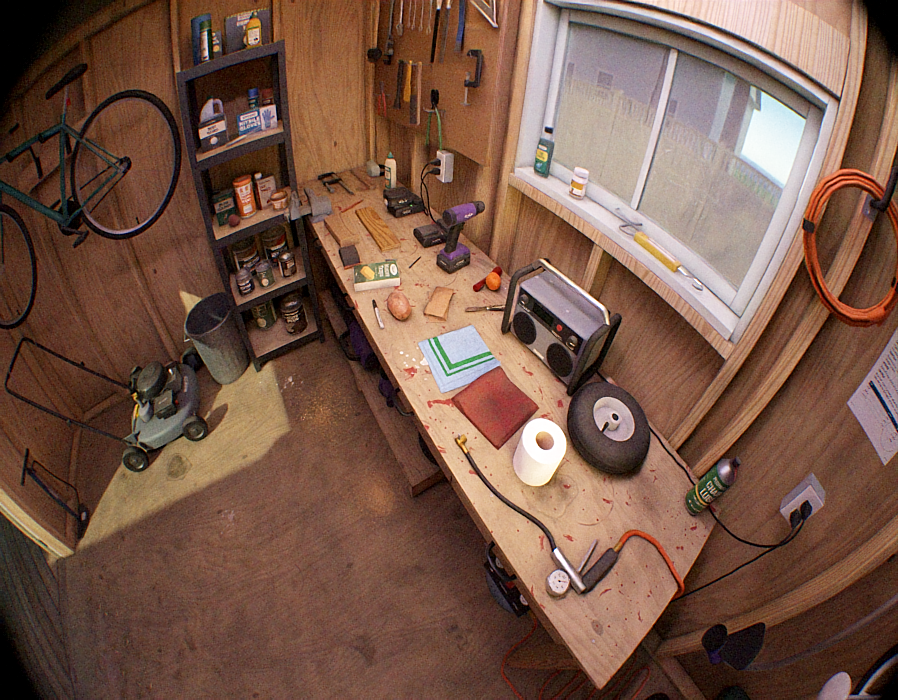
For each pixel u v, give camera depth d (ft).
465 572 4.711
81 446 4.441
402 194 4.911
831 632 1.223
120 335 5.023
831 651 1.142
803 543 1.754
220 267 4.857
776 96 1.187
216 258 4.715
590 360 3.200
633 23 1.876
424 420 2.843
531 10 2.344
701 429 2.771
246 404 6.110
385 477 5.579
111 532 3.670
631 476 2.639
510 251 4.491
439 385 3.081
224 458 5.300
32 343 2.611
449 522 5.202
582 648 1.774
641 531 2.281
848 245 0.971
